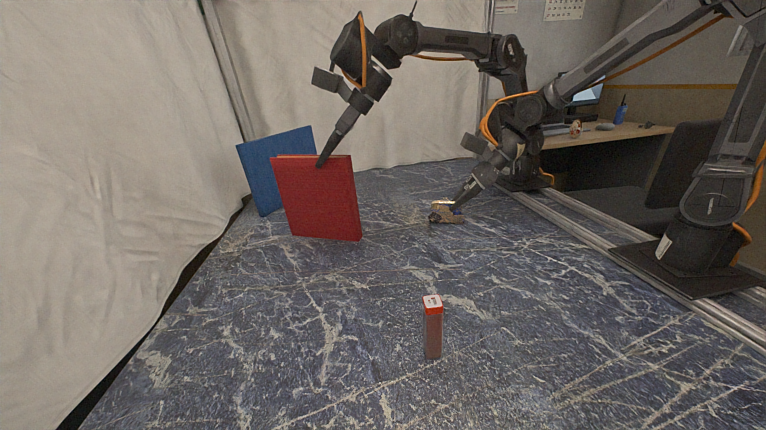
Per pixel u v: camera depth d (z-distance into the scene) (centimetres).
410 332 40.2
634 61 180.6
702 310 38.8
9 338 28.8
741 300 40.9
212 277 56.1
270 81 96.9
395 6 93.5
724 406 28.8
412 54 52.1
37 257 31.6
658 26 36.8
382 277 52.0
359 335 40.4
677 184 100.3
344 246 63.1
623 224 59.1
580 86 46.3
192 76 72.1
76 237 35.8
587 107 212.4
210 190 71.7
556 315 41.0
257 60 92.7
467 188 64.3
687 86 155.7
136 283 43.9
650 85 173.6
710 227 39.3
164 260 53.2
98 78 45.0
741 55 135.6
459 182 95.5
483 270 51.7
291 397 33.0
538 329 39.0
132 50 51.1
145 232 49.5
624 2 180.9
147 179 52.9
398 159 120.0
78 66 42.1
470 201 80.4
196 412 32.3
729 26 136.1
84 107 42.0
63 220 34.6
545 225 64.8
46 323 31.8
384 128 110.0
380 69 48.0
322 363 36.8
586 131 164.6
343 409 31.3
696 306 39.5
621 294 43.7
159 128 56.2
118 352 39.5
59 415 32.3
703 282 41.3
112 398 34.6
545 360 34.8
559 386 31.8
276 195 84.9
